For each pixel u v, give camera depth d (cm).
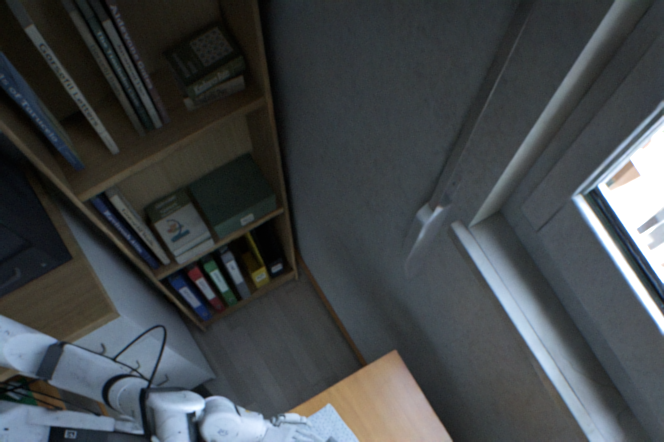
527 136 34.2
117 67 59.0
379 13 42.1
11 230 59.7
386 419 70.4
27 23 49.4
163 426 36.5
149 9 63.1
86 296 71.4
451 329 66.8
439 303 65.6
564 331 47.3
